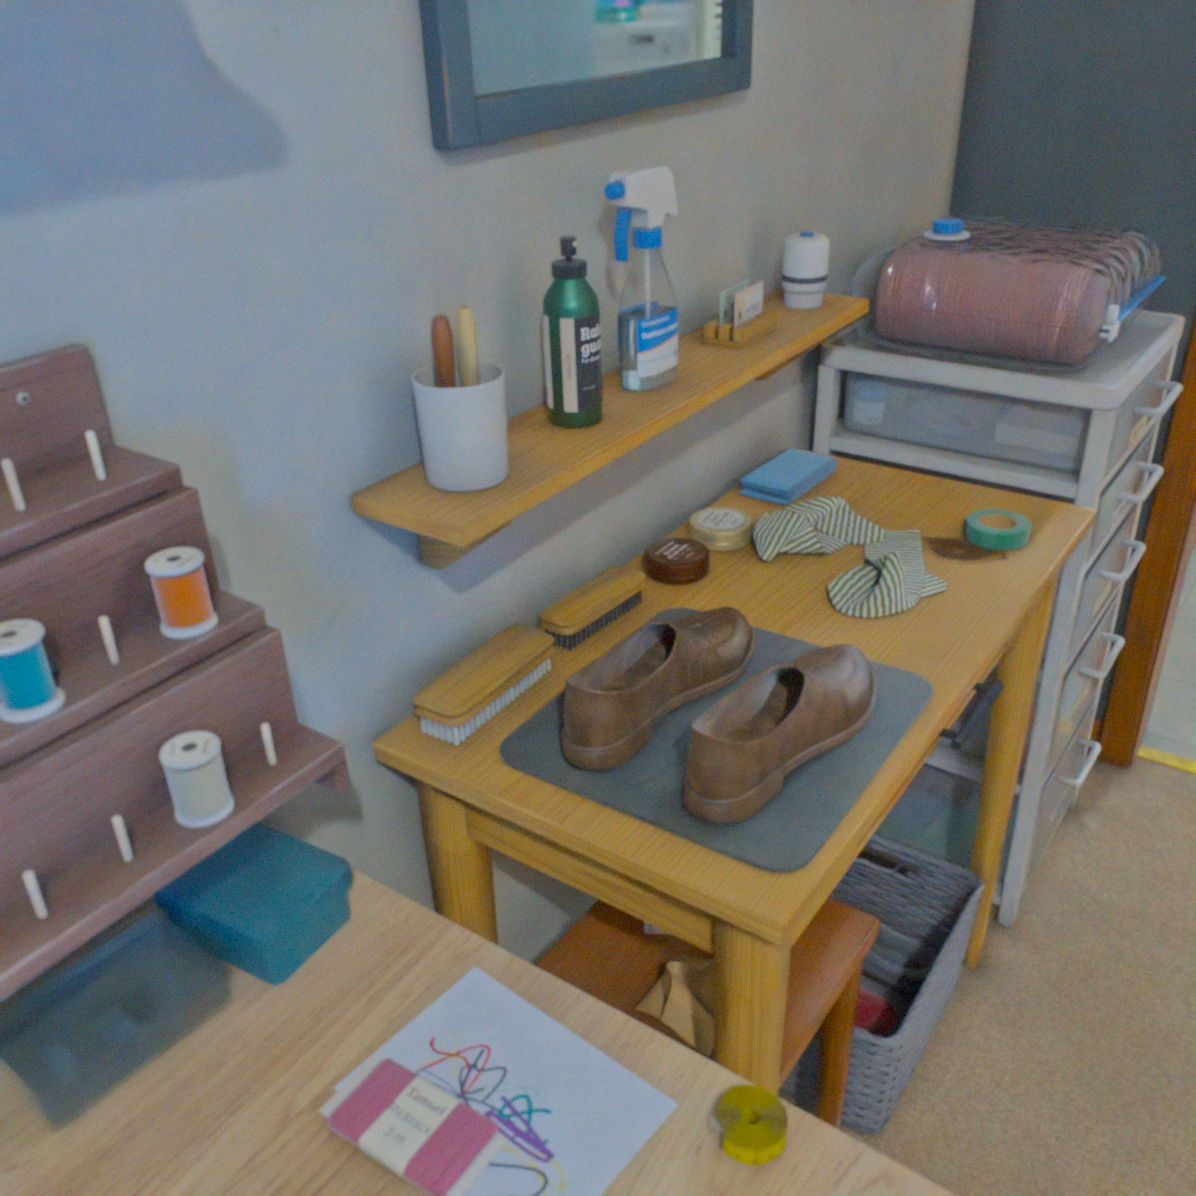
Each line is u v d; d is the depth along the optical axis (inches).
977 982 68.27
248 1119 27.91
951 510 55.92
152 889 25.09
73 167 27.26
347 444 36.78
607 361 47.76
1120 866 76.47
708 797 35.37
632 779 37.97
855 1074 57.76
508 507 36.53
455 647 44.25
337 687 39.35
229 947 31.78
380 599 39.99
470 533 35.27
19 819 23.88
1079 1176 57.48
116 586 26.82
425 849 46.10
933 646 45.02
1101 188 70.65
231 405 32.69
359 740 41.02
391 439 38.38
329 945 32.75
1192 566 112.73
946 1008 66.67
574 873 39.49
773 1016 36.97
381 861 43.93
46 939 23.38
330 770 29.07
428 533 35.89
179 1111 28.18
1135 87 67.46
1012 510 55.68
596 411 42.00
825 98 57.68
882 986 67.96
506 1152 26.87
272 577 35.63
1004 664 58.94
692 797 35.73
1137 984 67.83
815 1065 60.87
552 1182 26.17
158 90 28.51
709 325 50.29
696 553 50.61
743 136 52.09
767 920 32.58
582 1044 29.44
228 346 32.09
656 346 44.53
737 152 52.02
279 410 34.16
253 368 32.99
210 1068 29.24
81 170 27.44
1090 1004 66.65
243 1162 26.92
